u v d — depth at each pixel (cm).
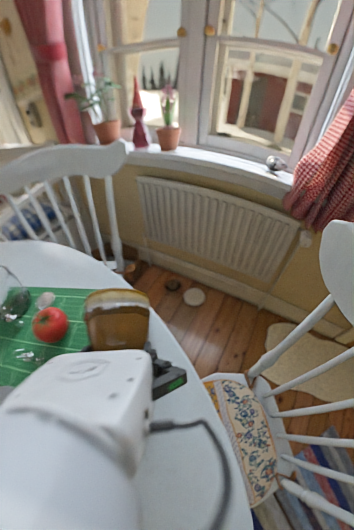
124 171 77.3
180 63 35.9
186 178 71.4
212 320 114.7
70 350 24.7
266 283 105.4
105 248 124.4
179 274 130.9
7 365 21.5
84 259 34.5
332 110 32.1
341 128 29.0
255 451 42.6
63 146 34.6
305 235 60.7
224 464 6.0
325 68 25.6
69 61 31.8
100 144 57.7
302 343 111.2
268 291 110.1
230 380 52.7
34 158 34.8
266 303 117.2
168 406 22.9
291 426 85.9
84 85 36.2
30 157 34.1
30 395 7.7
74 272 32.6
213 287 127.2
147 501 16.3
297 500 64.9
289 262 80.4
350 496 63.8
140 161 68.9
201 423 10.0
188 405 23.2
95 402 8.1
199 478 18.5
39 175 39.0
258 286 110.4
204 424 9.6
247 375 55.2
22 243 36.3
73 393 8.4
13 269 31.7
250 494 36.5
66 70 31.9
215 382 51.8
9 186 37.6
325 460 75.6
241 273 107.6
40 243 36.5
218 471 19.1
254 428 46.0
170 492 17.2
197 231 87.0
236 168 52.8
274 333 112.9
